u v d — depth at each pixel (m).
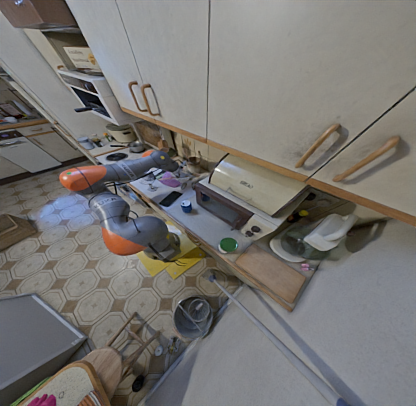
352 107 0.233
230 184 0.607
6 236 1.436
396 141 0.214
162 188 1.026
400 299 0.332
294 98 0.272
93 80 0.637
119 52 0.478
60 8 0.469
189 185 1.055
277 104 0.297
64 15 0.482
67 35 0.775
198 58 0.330
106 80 0.664
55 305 1.189
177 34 0.322
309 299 0.545
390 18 0.164
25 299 1.148
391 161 0.250
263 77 0.279
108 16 0.403
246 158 0.460
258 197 0.550
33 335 0.905
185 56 0.346
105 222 0.526
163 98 0.505
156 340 1.061
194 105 0.439
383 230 0.555
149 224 0.544
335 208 0.691
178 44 0.336
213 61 0.315
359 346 0.317
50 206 1.911
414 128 0.209
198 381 0.636
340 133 0.267
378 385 0.252
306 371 0.304
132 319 1.139
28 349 0.816
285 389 0.355
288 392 0.345
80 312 1.161
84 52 0.729
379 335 0.307
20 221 1.602
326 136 0.254
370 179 0.289
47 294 1.239
